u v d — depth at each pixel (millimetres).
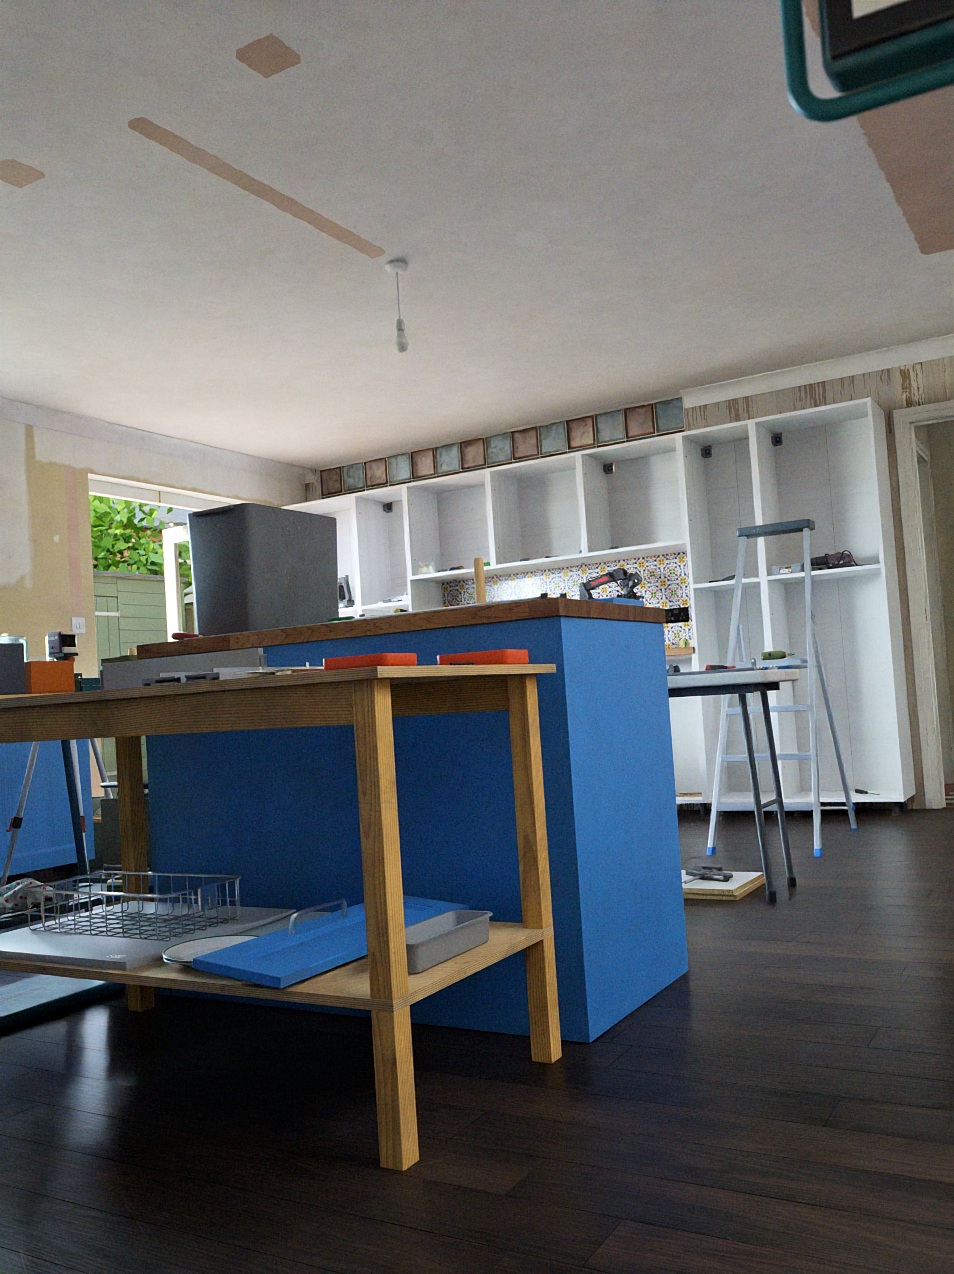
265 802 2674
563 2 2649
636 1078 2020
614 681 2488
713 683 3568
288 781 2638
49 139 3118
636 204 3784
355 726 1736
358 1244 1466
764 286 4657
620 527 6463
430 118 3138
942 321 5284
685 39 2834
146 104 2972
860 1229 1420
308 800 2607
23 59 2736
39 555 5736
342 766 2556
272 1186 1662
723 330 5206
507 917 2331
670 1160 1662
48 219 3611
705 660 5956
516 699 2173
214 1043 2402
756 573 6051
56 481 5867
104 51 2725
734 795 5940
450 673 1860
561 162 3449
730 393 6143
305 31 2697
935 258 4464
